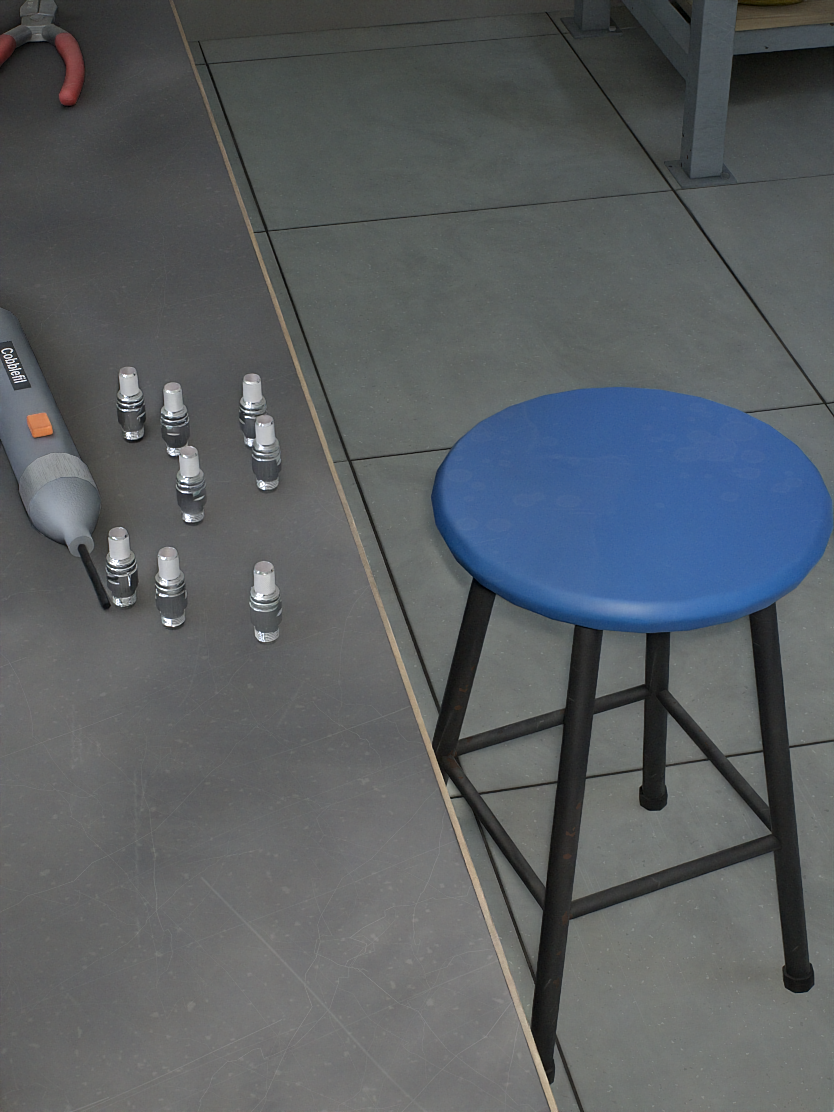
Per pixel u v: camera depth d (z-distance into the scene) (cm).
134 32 154.1
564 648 225.3
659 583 154.2
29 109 143.3
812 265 293.8
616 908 194.6
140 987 80.0
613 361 272.9
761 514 161.3
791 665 223.1
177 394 106.8
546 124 330.5
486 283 289.5
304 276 290.9
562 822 166.3
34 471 102.6
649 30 325.1
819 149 323.6
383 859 85.5
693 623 153.2
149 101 144.4
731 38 302.3
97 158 137.3
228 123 330.8
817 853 200.4
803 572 156.8
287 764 90.1
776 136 327.3
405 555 238.7
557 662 223.4
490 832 178.7
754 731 214.6
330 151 322.6
